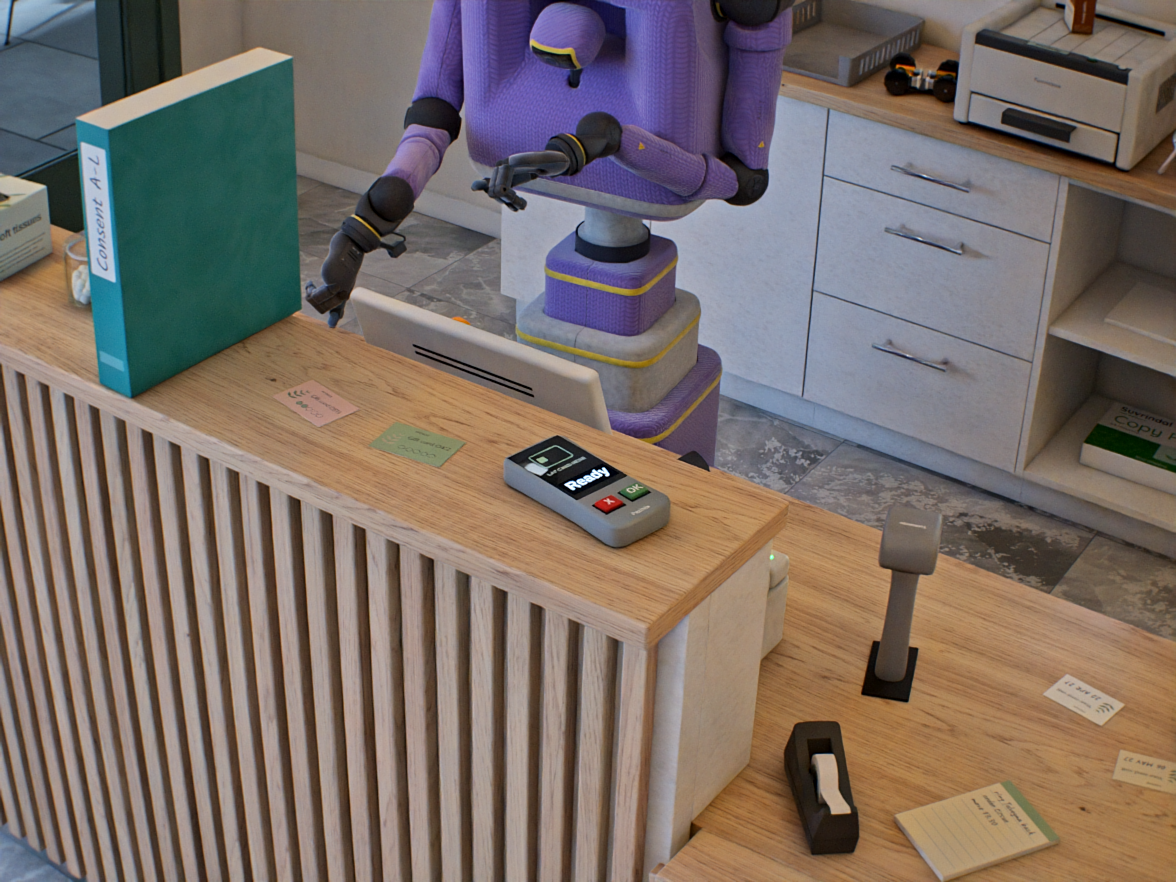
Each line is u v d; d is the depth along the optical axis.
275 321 2.173
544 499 1.856
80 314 2.184
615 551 1.804
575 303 3.255
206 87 1.956
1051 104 3.421
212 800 2.406
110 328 1.989
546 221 4.246
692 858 1.930
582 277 3.223
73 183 4.801
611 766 1.946
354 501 1.865
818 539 2.442
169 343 2.039
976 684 2.190
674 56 2.836
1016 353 3.691
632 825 1.937
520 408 2.026
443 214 4.989
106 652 2.420
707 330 4.116
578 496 1.831
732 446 4.065
